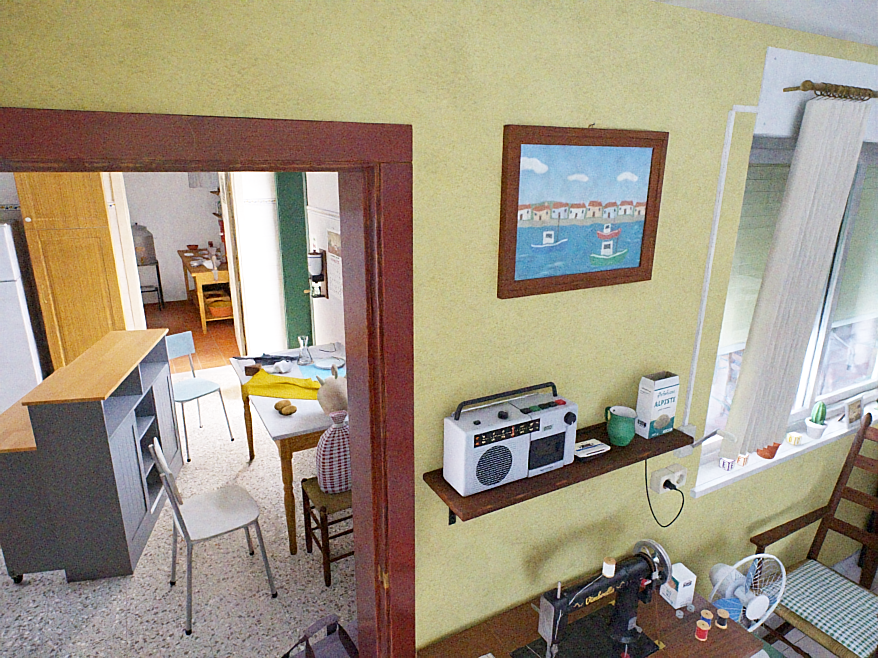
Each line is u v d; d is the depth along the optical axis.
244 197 5.332
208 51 0.939
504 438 1.294
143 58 0.898
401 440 1.325
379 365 1.257
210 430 4.408
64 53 0.849
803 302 1.913
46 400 2.529
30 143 0.848
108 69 0.880
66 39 0.846
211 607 2.652
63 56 0.849
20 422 2.815
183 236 8.383
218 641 2.464
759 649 1.551
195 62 0.934
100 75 0.877
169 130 0.931
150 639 2.472
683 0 1.356
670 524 1.821
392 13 1.069
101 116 0.881
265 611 2.630
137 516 2.995
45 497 2.676
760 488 2.262
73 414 2.569
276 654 2.400
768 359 1.919
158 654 2.397
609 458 1.467
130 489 2.915
